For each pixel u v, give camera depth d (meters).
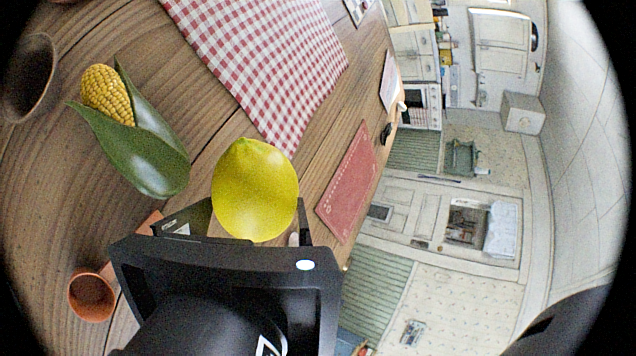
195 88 0.179
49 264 0.051
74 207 0.088
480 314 0.989
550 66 0.810
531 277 0.841
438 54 1.621
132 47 0.110
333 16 0.346
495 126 1.942
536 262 0.877
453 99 2.329
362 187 0.554
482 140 1.963
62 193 0.076
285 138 0.297
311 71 0.318
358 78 0.464
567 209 0.690
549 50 0.715
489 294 1.050
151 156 0.111
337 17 0.358
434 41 1.459
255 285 0.055
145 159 0.109
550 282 0.636
